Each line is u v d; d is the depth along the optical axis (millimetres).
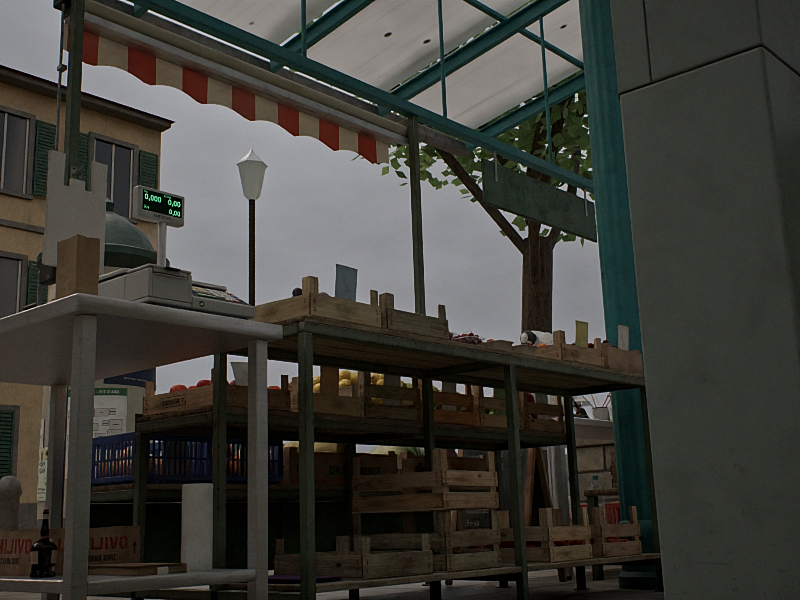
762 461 1132
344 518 4388
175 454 3326
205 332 2556
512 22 6742
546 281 10952
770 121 1186
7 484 8466
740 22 1230
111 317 2339
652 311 1253
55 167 3603
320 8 6384
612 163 4512
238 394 3044
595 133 4598
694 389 1200
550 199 6257
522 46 7176
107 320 2371
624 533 3848
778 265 1152
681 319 1225
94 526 3486
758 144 1191
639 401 4264
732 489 1150
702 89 1252
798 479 1101
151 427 3155
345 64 7039
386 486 3240
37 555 2406
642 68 1316
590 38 4697
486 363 3497
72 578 2151
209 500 2581
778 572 1101
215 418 2939
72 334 2524
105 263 8044
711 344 1194
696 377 1201
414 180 5248
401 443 4112
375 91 5107
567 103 10440
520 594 3263
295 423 3189
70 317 2324
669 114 1278
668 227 1256
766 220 1170
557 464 4955
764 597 1108
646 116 1301
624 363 4037
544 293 10905
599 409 5375
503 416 4046
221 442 2919
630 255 4406
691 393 1202
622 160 4507
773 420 1130
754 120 1198
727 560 1142
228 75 4441
